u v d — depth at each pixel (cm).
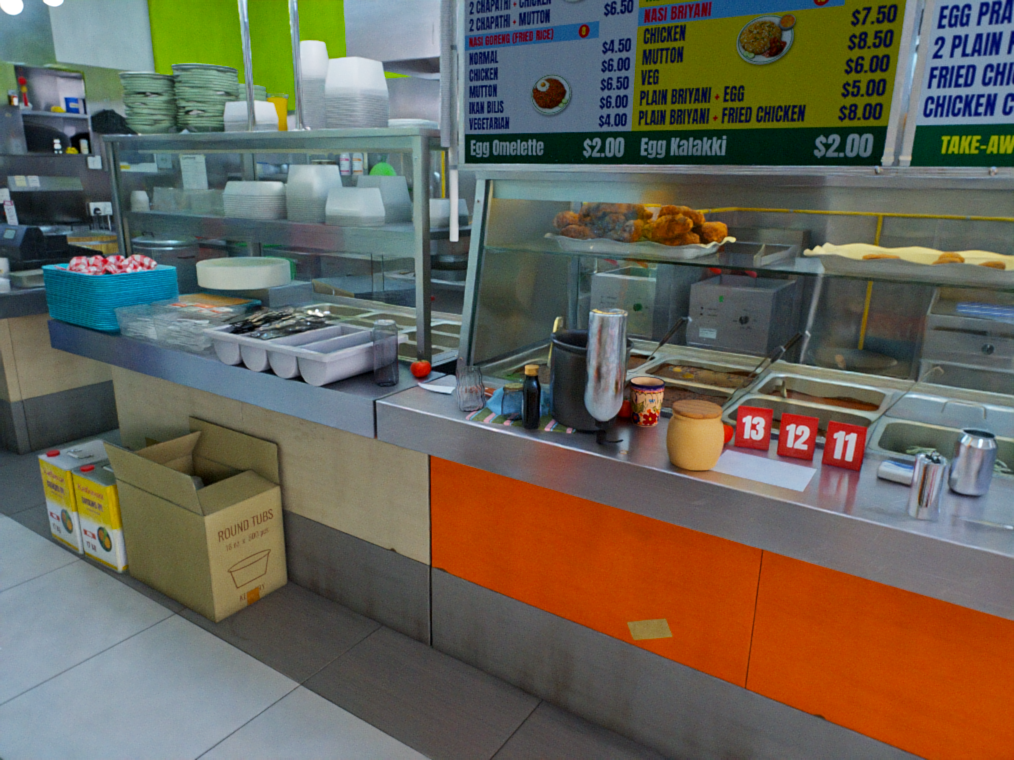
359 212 218.6
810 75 137.8
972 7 122.1
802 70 138.4
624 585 176.2
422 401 180.2
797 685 156.8
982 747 138.4
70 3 477.7
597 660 185.5
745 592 158.8
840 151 137.8
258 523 237.8
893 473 136.0
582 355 153.7
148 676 206.1
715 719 169.7
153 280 257.2
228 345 207.8
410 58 390.0
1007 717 134.8
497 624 202.5
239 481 241.2
